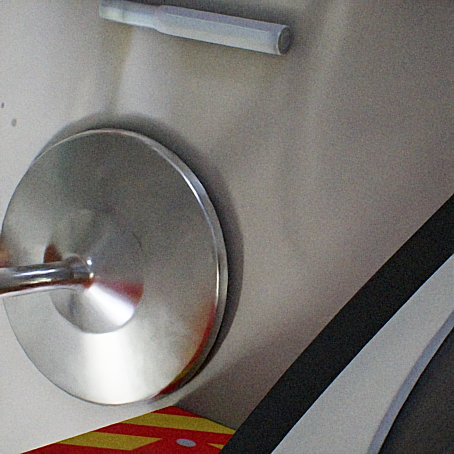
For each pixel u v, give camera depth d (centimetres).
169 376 56.0
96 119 58.8
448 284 6.0
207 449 52.3
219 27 53.3
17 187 60.1
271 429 6.5
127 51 57.6
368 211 51.6
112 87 58.2
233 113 54.8
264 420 6.5
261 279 54.5
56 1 59.6
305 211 53.1
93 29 58.5
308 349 6.6
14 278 51.6
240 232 54.9
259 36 52.3
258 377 54.9
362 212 51.7
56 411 61.1
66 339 58.5
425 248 6.4
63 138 59.9
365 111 51.4
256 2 53.8
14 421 62.6
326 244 52.7
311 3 52.4
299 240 53.4
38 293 59.2
